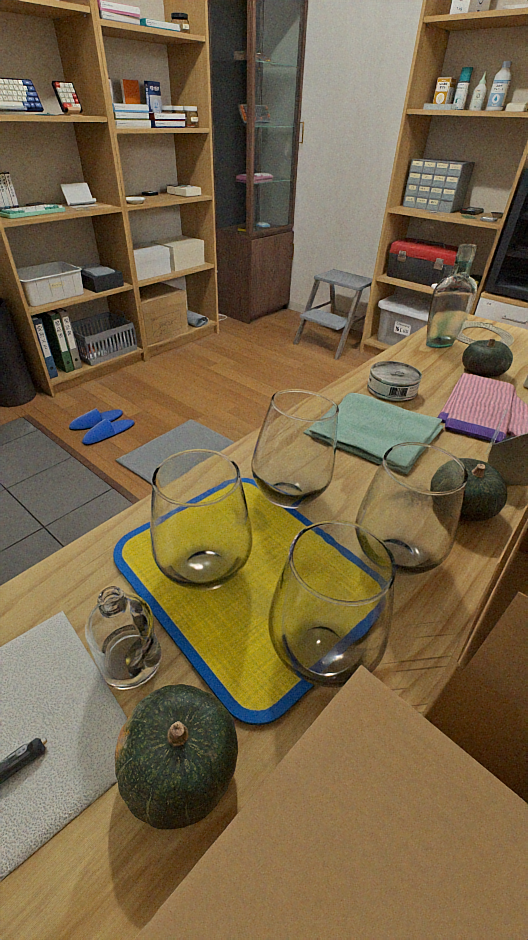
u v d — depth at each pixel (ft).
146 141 7.664
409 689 1.050
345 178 8.660
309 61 8.111
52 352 7.573
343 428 1.848
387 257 8.192
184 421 6.960
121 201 6.841
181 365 8.474
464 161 7.120
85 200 6.837
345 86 7.908
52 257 7.337
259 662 1.079
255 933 0.486
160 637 1.137
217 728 0.836
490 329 2.833
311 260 10.010
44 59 6.125
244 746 0.947
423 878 0.525
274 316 10.625
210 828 0.838
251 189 8.495
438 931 0.491
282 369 8.450
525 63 6.235
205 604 1.201
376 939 0.485
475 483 1.410
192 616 1.172
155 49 7.131
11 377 6.885
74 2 5.627
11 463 6.041
